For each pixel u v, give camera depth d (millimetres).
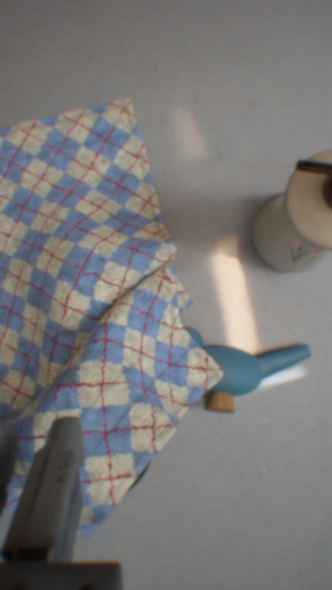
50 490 162
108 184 430
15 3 448
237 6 441
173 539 416
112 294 372
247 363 390
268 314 424
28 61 445
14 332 420
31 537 144
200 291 428
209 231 430
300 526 413
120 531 418
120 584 122
